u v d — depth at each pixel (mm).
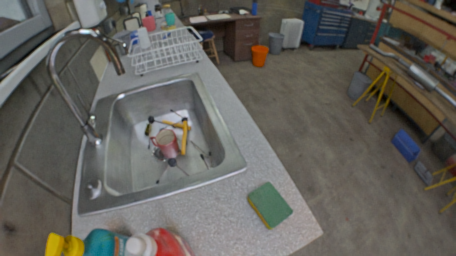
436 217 848
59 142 380
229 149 483
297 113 1886
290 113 1886
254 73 2464
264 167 445
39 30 362
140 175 611
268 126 1759
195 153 680
